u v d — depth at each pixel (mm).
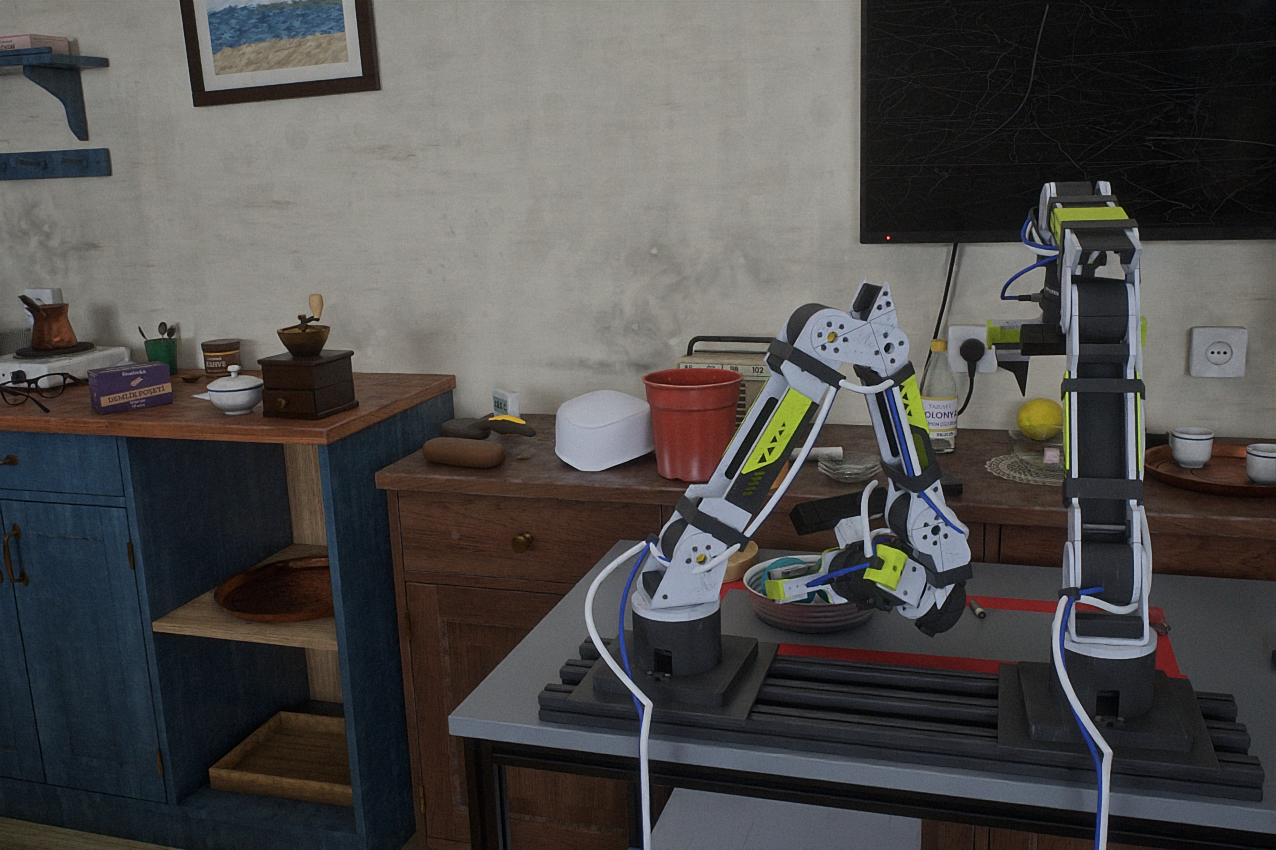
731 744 1165
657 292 2266
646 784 1125
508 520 1947
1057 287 1397
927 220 2003
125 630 2221
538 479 1903
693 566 1196
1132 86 1862
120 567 2190
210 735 2377
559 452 1985
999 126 1935
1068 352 1179
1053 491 1732
